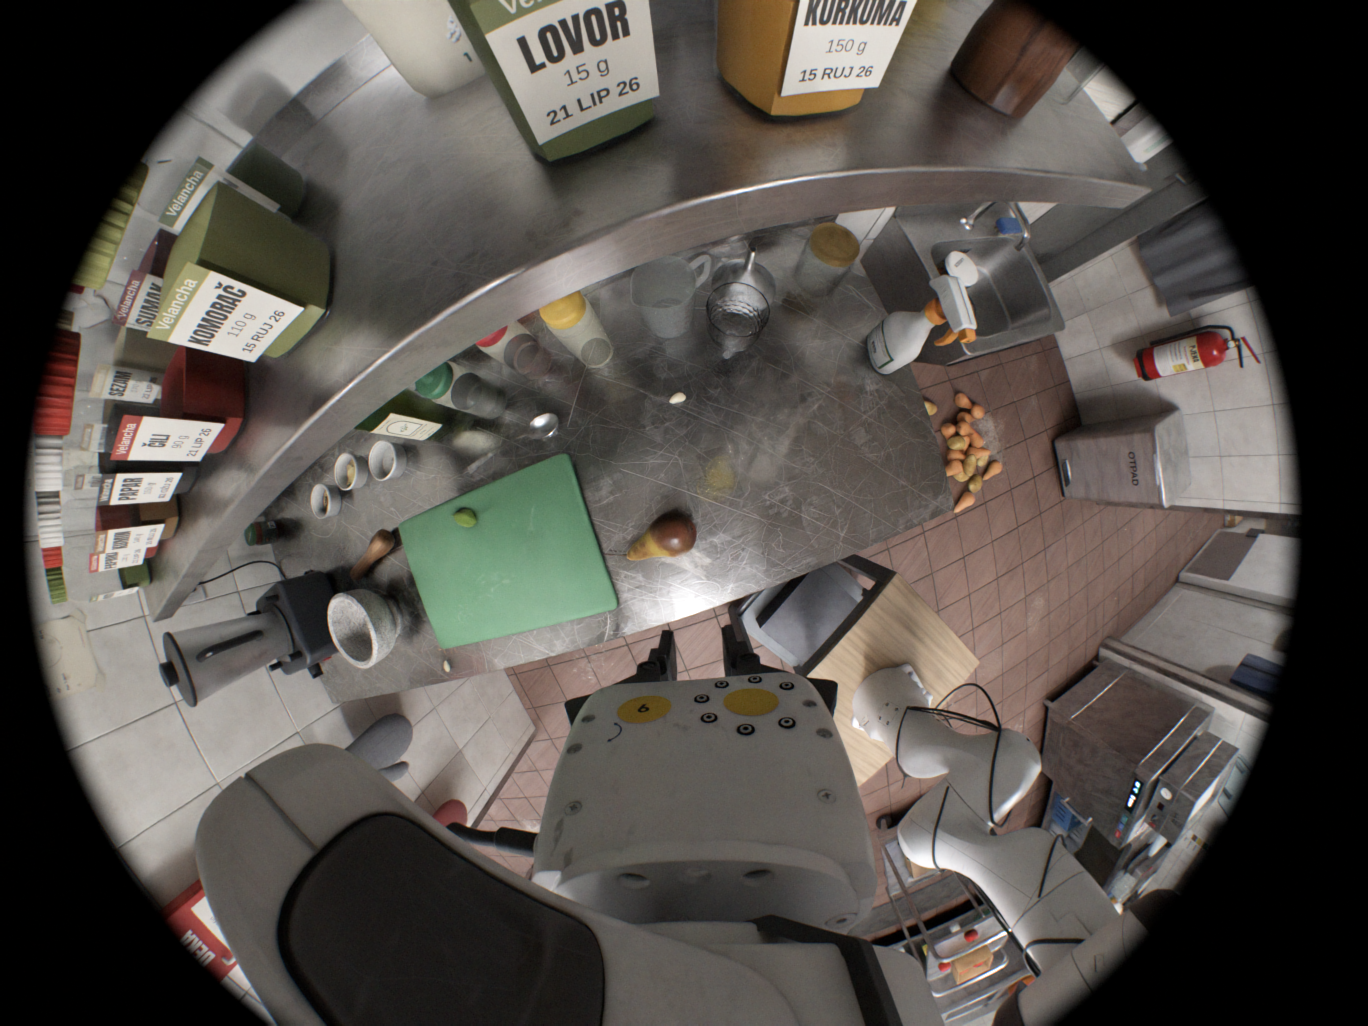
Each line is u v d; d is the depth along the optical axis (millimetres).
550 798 82
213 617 460
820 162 96
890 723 531
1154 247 425
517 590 587
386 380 135
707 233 125
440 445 590
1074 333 1037
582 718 123
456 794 968
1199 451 555
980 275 593
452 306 115
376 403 148
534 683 1587
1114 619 1266
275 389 127
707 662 1502
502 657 621
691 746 97
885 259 593
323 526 638
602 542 581
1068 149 72
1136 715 809
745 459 549
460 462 589
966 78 70
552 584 580
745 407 541
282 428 128
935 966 719
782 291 514
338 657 675
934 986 995
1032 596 1329
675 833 64
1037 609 1331
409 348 123
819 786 74
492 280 112
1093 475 1013
